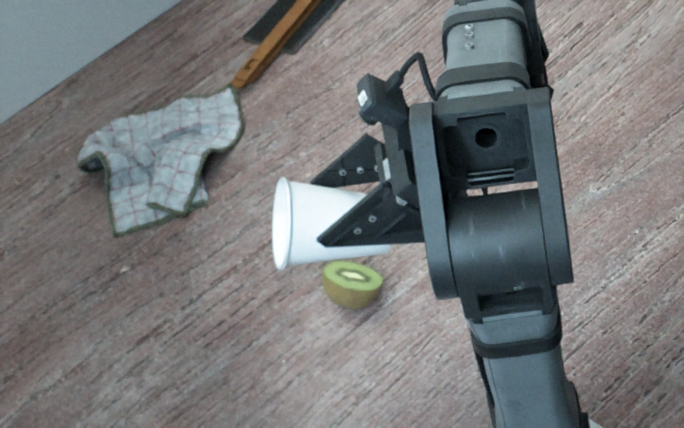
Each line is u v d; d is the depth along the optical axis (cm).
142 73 152.3
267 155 141.4
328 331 124.1
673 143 139.8
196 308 126.7
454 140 79.7
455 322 124.3
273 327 124.7
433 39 153.8
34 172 141.3
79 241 133.7
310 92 148.3
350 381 119.9
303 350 122.6
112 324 125.7
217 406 118.4
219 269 130.2
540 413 90.7
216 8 160.3
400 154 101.7
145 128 144.5
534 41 97.8
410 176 99.9
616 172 137.2
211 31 157.1
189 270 130.3
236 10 159.8
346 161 107.0
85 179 140.1
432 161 76.3
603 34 153.0
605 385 118.5
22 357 123.1
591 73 148.3
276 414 117.6
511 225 77.0
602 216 133.0
